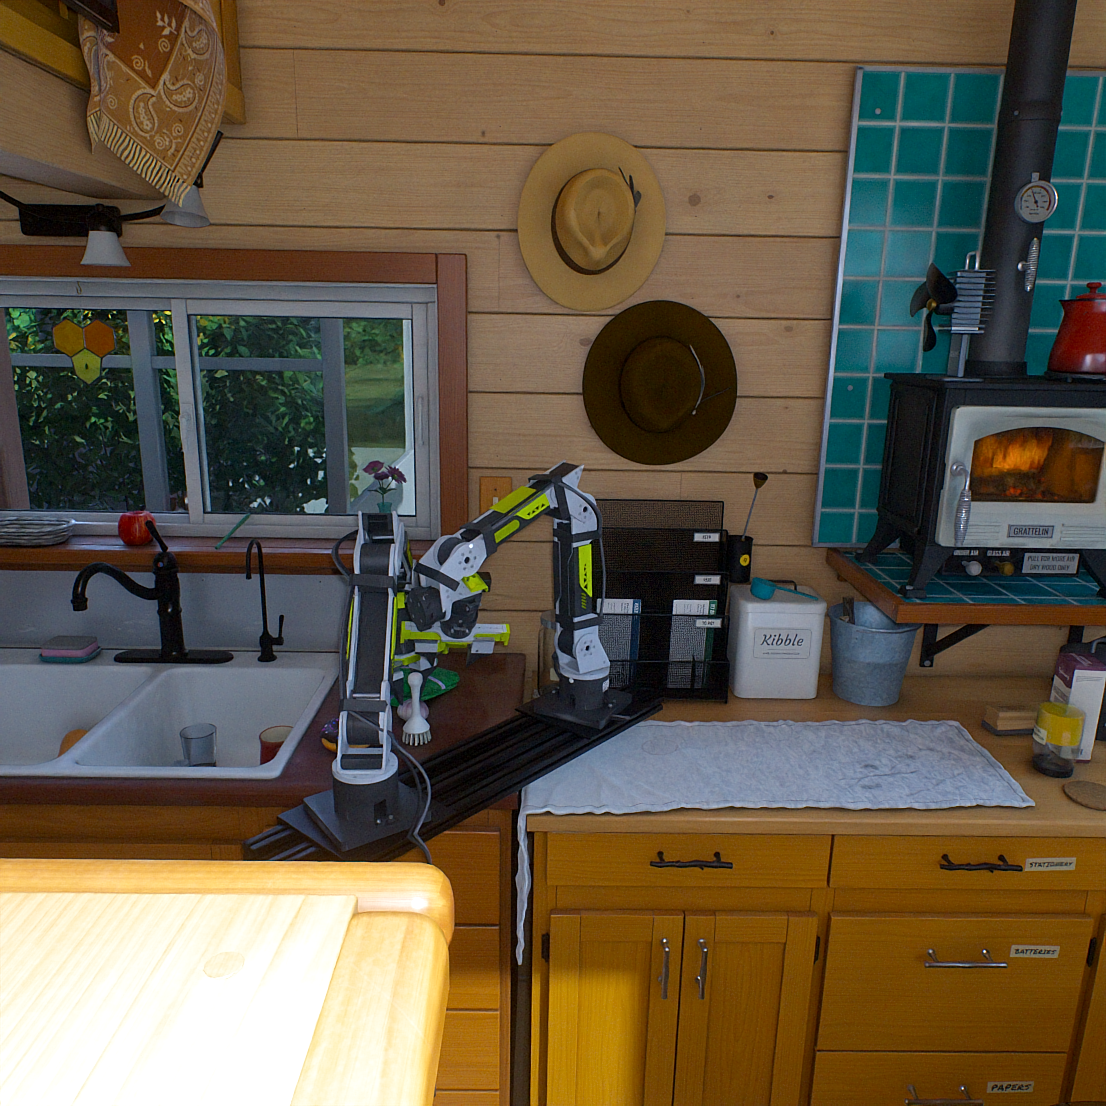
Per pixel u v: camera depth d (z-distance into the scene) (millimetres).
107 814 1505
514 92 1761
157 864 257
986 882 1508
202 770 1478
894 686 1895
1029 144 1594
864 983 1557
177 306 1950
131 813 1505
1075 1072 1613
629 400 1824
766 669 1909
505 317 1870
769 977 1561
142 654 1950
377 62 1745
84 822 1509
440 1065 1618
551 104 1767
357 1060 189
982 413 1546
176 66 1451
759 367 1902
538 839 1499
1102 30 1745
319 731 1647
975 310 1556
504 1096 1662
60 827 1510
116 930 227
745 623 1886
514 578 2013
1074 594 1682
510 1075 1704
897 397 1777
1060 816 1483
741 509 1979
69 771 1468
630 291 1855
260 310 1954
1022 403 1568
